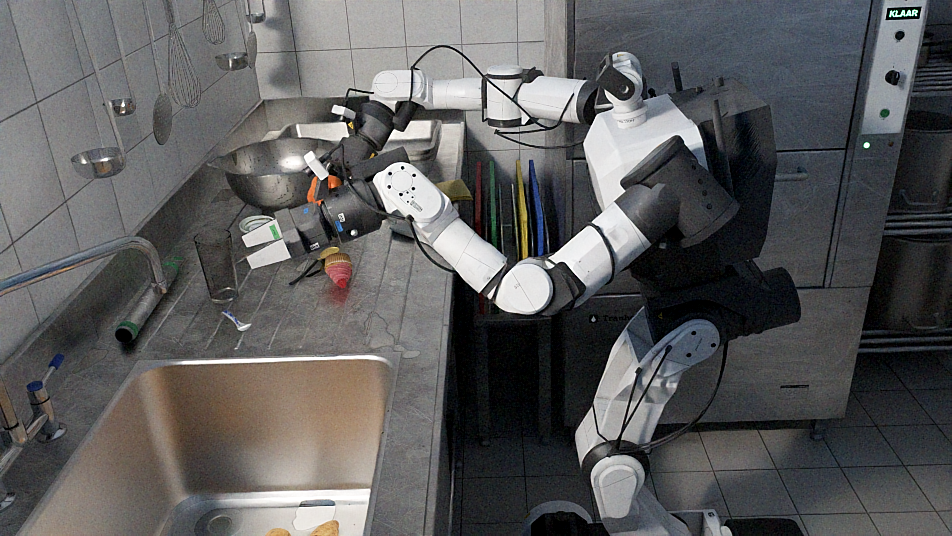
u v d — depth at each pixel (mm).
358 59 2883
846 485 2456
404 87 1723
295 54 2878
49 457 1325
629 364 1684
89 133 1696
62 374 1523
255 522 1656
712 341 1507
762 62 2041
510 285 1215
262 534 1625
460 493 2496
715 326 1519
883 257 2786
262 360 1569
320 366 1573
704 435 2697
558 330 2617
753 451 2614
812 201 2209
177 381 1591
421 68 2896
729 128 1313
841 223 2239
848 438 2653
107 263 1715
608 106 1547
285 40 2854
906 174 2635
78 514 1320
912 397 2836
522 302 1215
